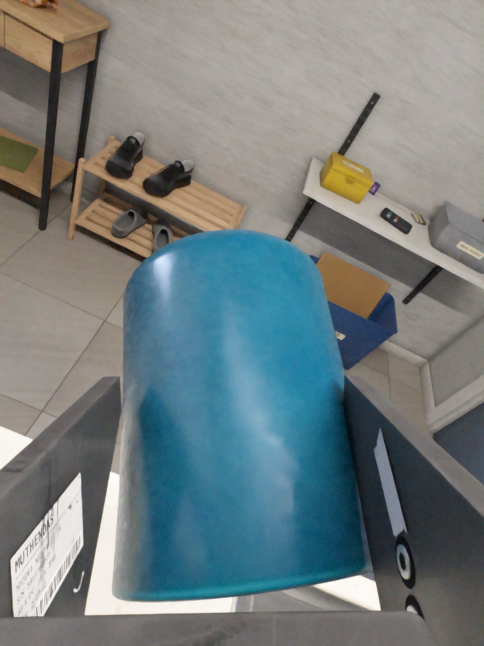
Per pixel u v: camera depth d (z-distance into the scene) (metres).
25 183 1.735
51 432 0.078
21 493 0.062
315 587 0.451
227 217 1.806
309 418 0.106
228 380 0.107
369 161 1.687
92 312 1.695
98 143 1.887
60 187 2.069
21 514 0.062
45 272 1.728
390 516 0.082
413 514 0.073
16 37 1.361
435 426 2.010
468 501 0.056
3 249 1.718
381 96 1.531
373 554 0.094
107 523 0.413
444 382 2.095
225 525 0.092
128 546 0.103
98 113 1.798
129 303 0.135
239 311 0.115
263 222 1.967
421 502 0.070
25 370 1.432
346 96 1.555
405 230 1.582
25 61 1.724
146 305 0.126
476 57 1.401
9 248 1.733
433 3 1.336
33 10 1.336
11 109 1.872
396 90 1.509
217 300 0.117
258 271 0.122
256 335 0.113
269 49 1.510
